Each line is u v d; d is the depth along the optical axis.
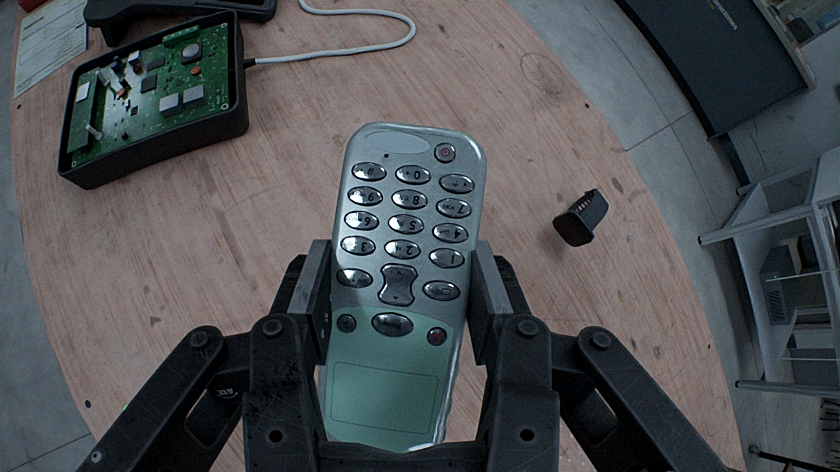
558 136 0.386
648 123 1.638
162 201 0.270
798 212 0.899
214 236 0.277
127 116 0.239
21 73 0.238
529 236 0.345
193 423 0.065
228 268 0.275
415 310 0.106
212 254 0.273
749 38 1.180
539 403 0.054
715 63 1.483
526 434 0.051
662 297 0.375
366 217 0.104
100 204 0.251
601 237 0.368
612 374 0.063
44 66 0.250
